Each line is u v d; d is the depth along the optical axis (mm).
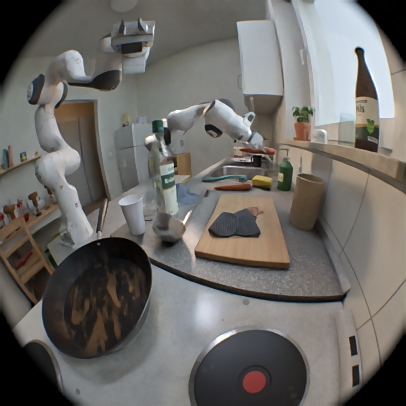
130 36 136
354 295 101
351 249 147
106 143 1835
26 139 505
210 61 1549
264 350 102
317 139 369
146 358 96
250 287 196
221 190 606
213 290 207
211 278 220
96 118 1562
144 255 215
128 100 2041
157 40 1196
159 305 177
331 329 93
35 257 477
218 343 121
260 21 526
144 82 2025
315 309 135
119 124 2006
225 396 55
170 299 189
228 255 248
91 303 137
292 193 546
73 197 385
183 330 143
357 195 149
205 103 580
